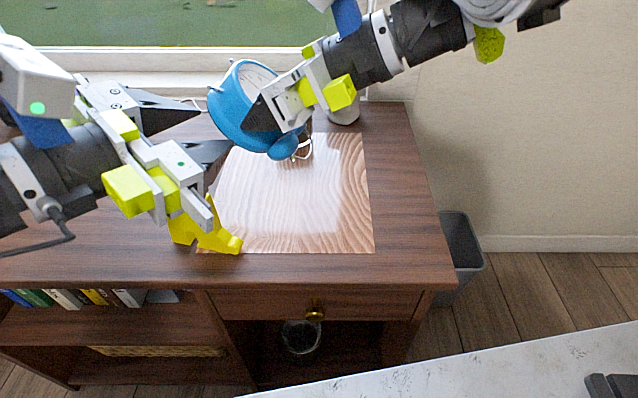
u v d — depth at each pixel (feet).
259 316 1.785
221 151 0.986
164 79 2.525
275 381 2.750
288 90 0.886
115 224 1.619
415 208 1.697
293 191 1.777
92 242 1.543
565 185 3.157
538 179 3.102
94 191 0.808
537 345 1.169
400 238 1.563
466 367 1.118
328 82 0.994
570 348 1.162
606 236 3.684
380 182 1.831
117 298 2.157
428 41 0.917
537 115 2.607
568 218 3.505
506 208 3.394
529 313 3.370
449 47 0.942
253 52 2.516
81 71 2.615
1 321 2.189
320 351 2.867
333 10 0.934
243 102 1.069
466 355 1.145
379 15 0.947
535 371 1.110
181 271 1.437
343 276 1.421
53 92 0.605
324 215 1.659
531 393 1.064
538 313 3.371
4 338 2.113
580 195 3.255
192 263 1.465
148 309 2.250
